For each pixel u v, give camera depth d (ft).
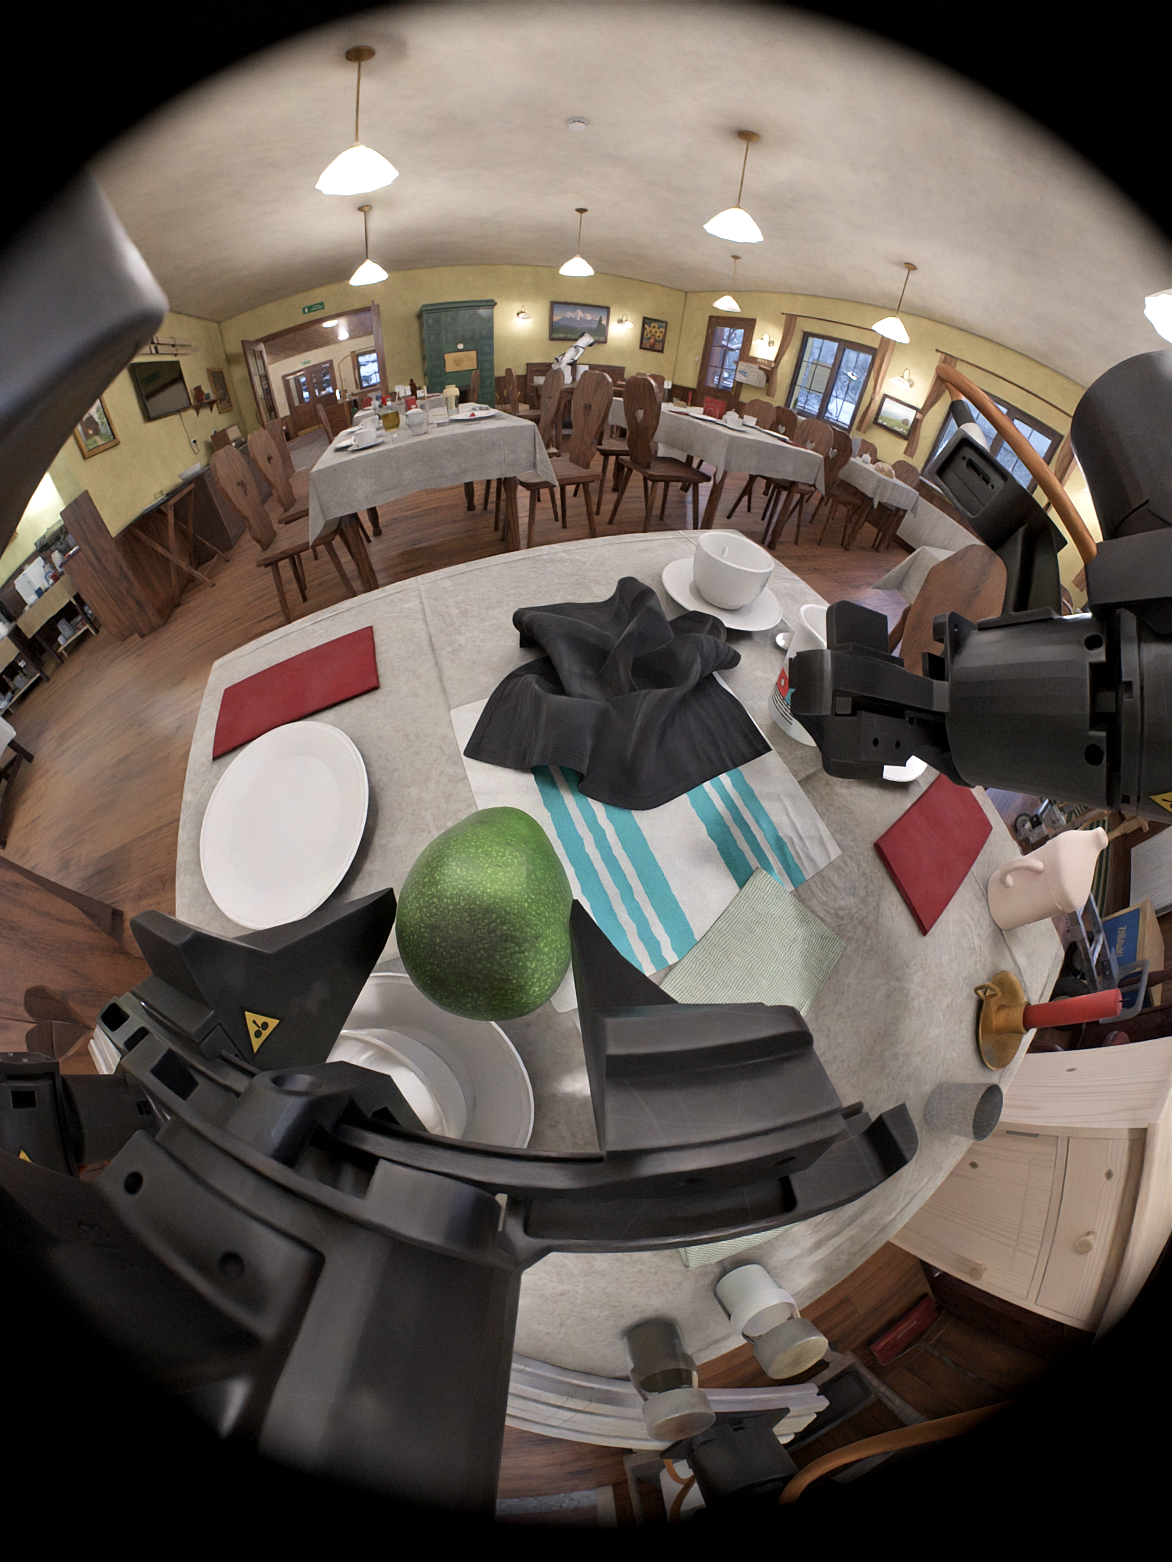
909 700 0.287
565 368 9.131
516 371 12.342
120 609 3.967
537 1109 0.499
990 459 0.165
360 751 0.886
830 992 0.629
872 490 6.197
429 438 3.026
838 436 5.540
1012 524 0.177
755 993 0.630
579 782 0.804
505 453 3.531
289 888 0.648
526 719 0.892
